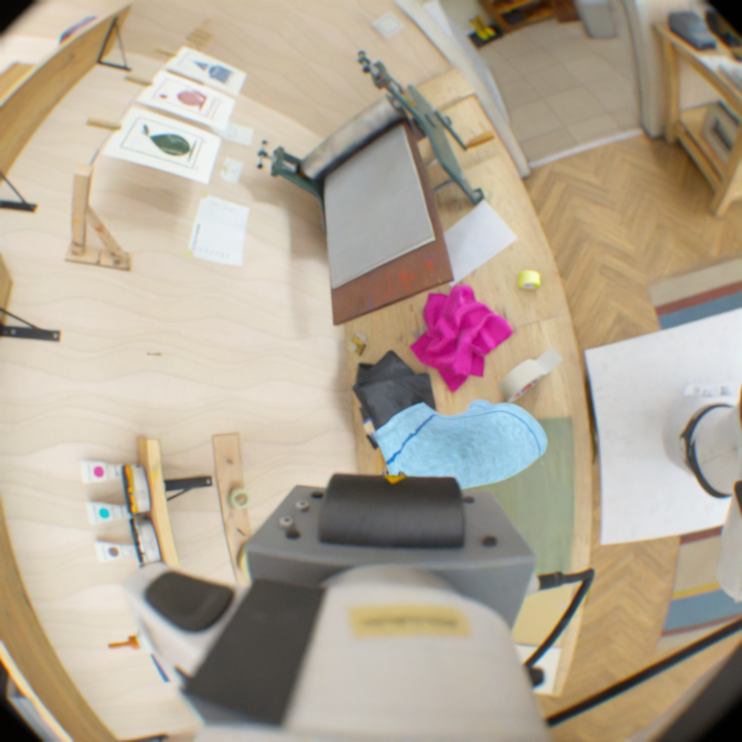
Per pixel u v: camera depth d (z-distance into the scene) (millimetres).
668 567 720
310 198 965
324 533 107
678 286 841
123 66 378
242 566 511
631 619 757
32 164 262
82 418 383
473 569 90
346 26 543
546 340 567
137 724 172
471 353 667
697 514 290
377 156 612
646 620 695
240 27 466
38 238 315
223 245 681
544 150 1250
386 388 752
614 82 835
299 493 153
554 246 1266
